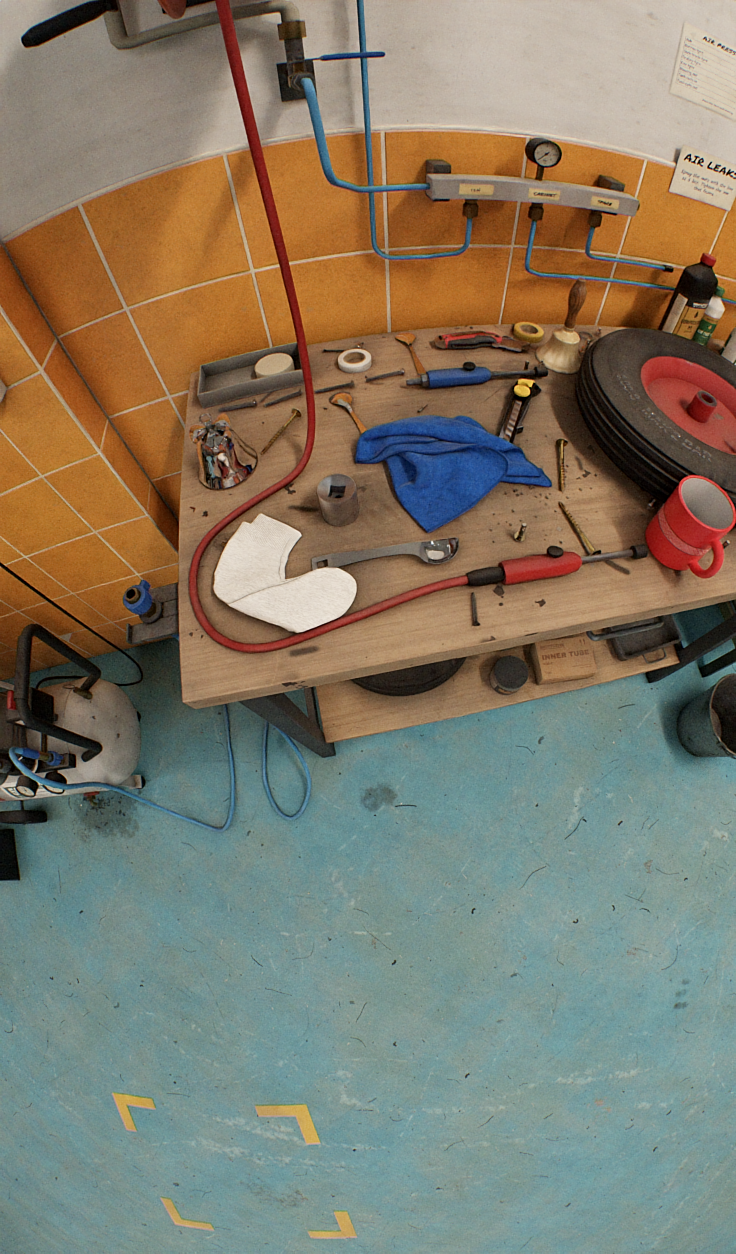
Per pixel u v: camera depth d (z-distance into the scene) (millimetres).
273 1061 994
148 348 602
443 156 390
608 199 402
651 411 481
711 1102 831
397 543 524
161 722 1338
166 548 987
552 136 350
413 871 1185
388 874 1184
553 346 604
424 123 342
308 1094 955
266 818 1241
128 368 624
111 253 423
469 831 1216
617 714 1306
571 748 1280
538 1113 903
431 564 514
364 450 558
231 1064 986
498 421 588
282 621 468
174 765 1294
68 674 1399
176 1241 645
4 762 783
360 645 485
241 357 624
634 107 279
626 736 1283
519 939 1108
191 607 506
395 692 1081
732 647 1362
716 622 1394
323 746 1099
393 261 557
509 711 1322
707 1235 508
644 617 516
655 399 542
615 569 508
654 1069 919
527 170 410
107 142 265
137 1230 644
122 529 880
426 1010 1049
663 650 1126
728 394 535
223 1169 828
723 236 471
